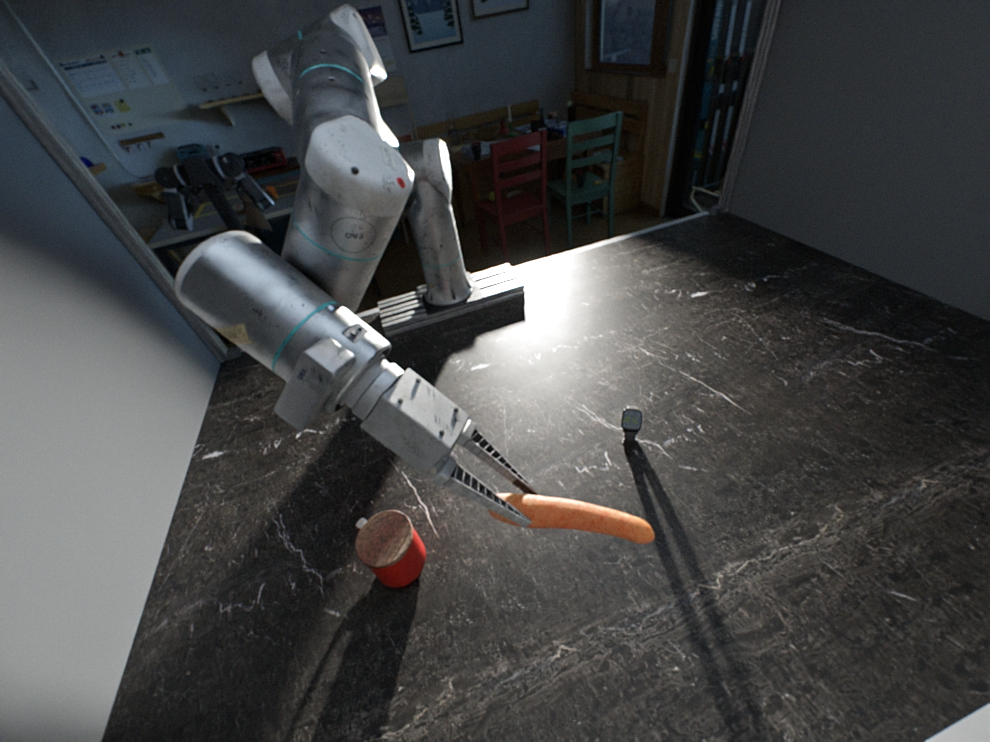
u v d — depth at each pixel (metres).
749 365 0.913
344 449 0.895
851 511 0.648
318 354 0.353
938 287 0.979
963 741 0.392
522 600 0.618
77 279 0.786
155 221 3.536
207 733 0.549
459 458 0.833
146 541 0.742
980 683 0.481
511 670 0.554
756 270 1.190
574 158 3.826
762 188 1.336
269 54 0.583
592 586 0.619
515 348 1.075
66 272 0.765
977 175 0.856
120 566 0.674
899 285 1.048
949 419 0.744
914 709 0.473
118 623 0.638
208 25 2.946
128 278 0.933
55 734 0.510
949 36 0.831
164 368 0.953
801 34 1.085
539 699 0.527
